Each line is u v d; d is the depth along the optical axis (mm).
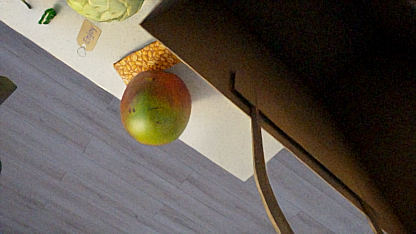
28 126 1630
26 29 410
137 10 331
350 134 286
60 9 388
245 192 1670
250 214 1760
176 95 335
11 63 1426
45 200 1962
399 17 238
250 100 129
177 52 114
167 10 144
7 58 1414
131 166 1684
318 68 382
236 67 167
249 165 485
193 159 1592
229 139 462
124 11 303
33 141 1686
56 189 1885
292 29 361
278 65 304
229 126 450
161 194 1774
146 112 303
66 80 1435
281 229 75
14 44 1368
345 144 254
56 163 1757
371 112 275
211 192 1707
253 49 261
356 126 284
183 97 350
